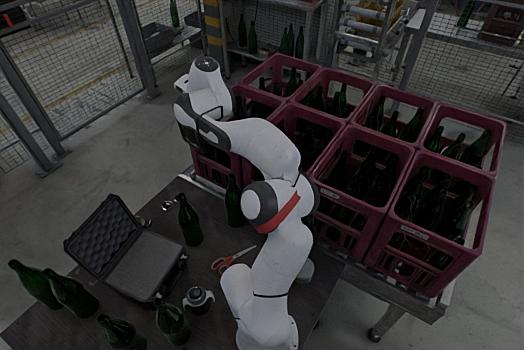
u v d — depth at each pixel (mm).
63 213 2284
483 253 2091
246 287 863
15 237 2146
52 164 2603
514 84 3512
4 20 1988
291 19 3118
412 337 1739
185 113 878
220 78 928
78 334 1137
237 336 1114
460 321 1797
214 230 1442
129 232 1258
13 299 1862
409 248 1265
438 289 1168
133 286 1130
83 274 1292
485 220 1053
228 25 3353
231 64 3687
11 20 2043
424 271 1156
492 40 2760
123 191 2428
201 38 3577
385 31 2415
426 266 1125
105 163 2630
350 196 1119
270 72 3630
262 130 770
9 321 1778
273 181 736
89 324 1161
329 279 1288
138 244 1245
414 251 1261
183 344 1119
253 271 800
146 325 1161
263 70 1777
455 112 1495
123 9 2652
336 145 1326
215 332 1148
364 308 1846
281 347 1063
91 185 2466
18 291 1894
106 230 1149
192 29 3649
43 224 2219
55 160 2636
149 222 1412
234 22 3505
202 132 859
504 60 3884
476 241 1035
